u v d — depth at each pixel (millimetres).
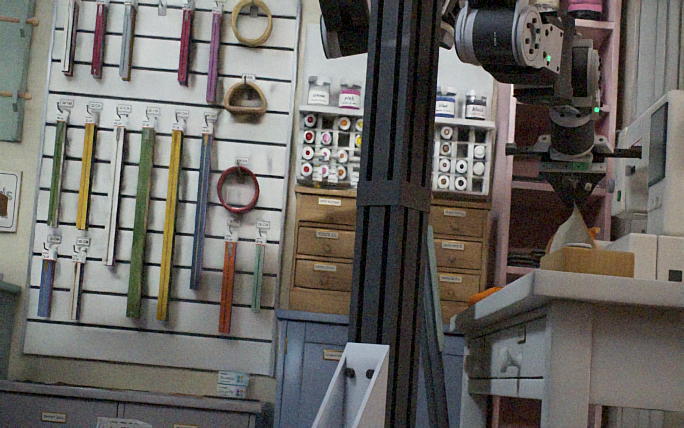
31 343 4344
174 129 4330
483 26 1390
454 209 4113
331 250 4097
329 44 1743
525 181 4084
